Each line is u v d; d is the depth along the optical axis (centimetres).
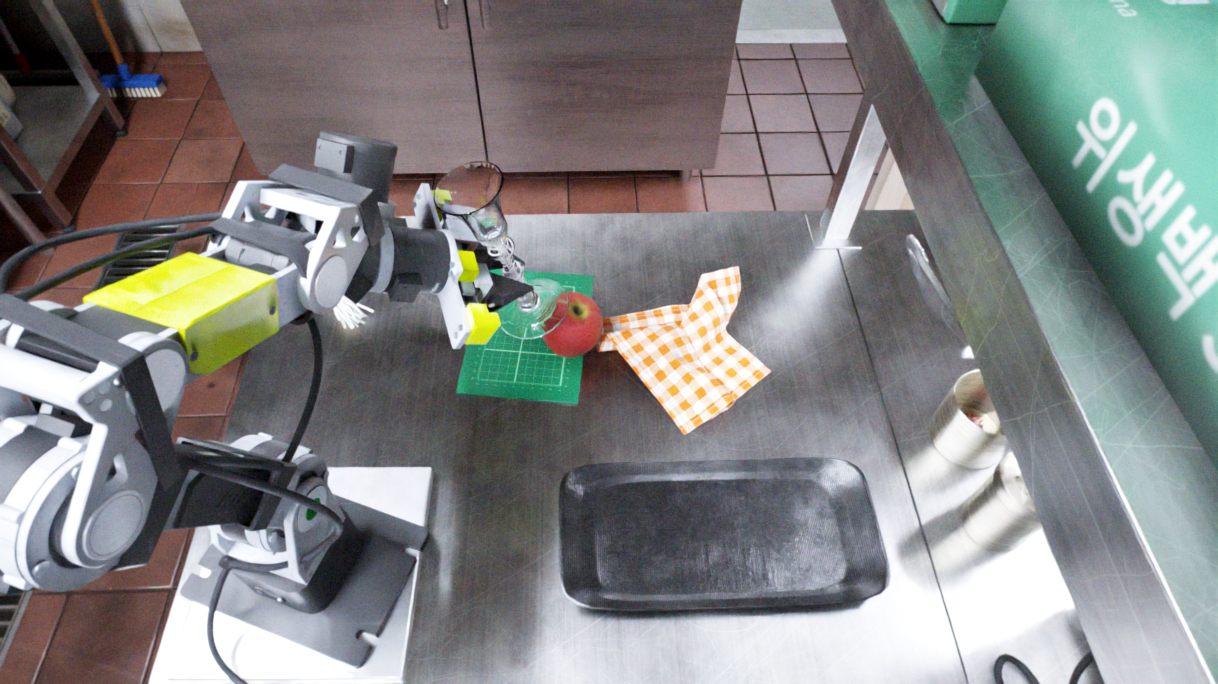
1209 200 18.1
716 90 189.8
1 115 203.8
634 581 68.8
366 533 69.2
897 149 29.9
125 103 246.4
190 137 236.4
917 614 68.0
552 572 69.9
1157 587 16.8
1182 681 16.1
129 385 36.7
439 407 80.3
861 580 68.7
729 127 243.1
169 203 218.6
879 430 79.4
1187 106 18.8
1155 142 19.7
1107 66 21.2
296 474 54.7
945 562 71.0
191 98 248.4
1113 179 21.2
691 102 192.5
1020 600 68.9
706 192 224.6
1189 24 21.0
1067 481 19.8
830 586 68.8
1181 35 20.7
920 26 29.8
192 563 69.9
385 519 70.0
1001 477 65.9
